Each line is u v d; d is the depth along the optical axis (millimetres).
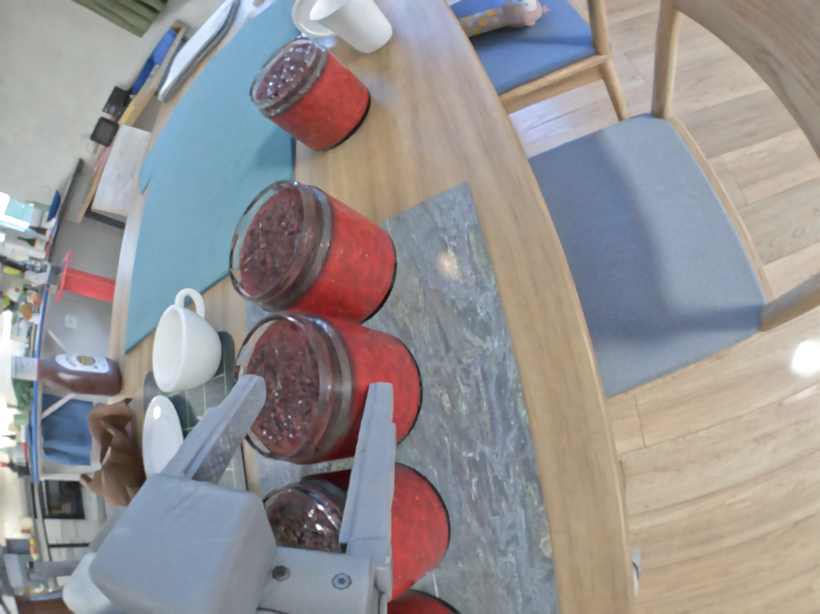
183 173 571
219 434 137
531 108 1077
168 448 409
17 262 1049
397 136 302
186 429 396
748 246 373
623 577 151
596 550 164
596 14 446
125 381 566
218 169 479
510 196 237
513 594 179
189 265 461
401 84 316
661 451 720
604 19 454
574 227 496
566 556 172
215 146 512
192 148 579
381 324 268
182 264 476
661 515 678
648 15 887
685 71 809
